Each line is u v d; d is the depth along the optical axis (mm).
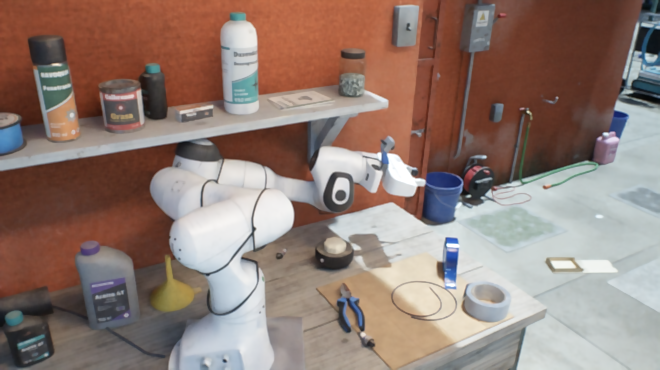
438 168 3719
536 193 4017
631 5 4113
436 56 3121
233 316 1096
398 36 1657
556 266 3146
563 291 2938
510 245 3338
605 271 3114
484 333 1335
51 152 1119
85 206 1400
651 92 6235
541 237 3438
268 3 1442
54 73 1108
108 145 1171
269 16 1457
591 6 3884
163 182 1183
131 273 1282
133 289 1300
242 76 1319
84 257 1228
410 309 1404
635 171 4437
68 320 1335
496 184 4108
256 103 1376
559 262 3184
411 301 1434
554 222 3627
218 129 1287
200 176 1183
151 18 1308
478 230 3495
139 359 1224
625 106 6080
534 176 4291
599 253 3294
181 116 1292
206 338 1131
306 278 1520
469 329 1341
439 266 1585
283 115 1373
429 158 3638
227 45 1292
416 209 3549
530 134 4088
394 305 1417
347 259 1544
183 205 1115
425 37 3060
